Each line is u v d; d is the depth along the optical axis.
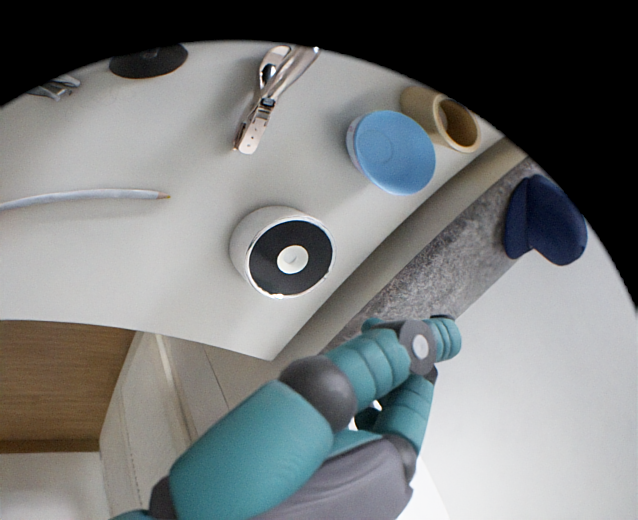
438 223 0.177
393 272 0.254
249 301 0.293
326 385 0.061
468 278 0.223
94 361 1.079
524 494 0.734
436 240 0.184
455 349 0.066
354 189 0.161
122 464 1.076
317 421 0.061
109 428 1.273
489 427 0.870
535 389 0.645
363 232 0.217
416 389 0.076
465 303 0.272
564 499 0.552
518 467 0.760
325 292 0.302
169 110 0.064
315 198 0.175
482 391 0.877
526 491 0.726
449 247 0.178
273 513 0.060
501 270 0.197
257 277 0.223
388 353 0.062
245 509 0.060
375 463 0.062
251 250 0.193
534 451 0.687
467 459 0.973
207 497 0.061
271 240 0.187
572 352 0.420
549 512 0.619
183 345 0.689
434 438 1.105
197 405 0.635
